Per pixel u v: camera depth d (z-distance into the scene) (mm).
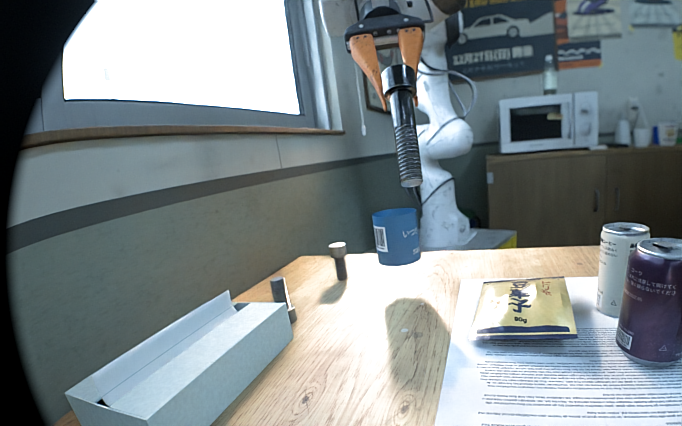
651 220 1536
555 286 418
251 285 654
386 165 1571
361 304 509
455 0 536
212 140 562
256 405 315
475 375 325
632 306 293
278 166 752
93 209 367
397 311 474
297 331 450
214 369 302
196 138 528
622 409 256
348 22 503
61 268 328
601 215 1587
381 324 444
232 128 594
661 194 1491
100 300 373
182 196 501
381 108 1473
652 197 1505
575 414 261
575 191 1584
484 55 1913
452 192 1100
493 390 302
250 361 352
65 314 330
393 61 1716
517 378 313
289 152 797
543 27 1793
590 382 293
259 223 684
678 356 283
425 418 280
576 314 410
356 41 445
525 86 1923
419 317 450
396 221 486
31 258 293
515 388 301
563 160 1555
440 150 1031
